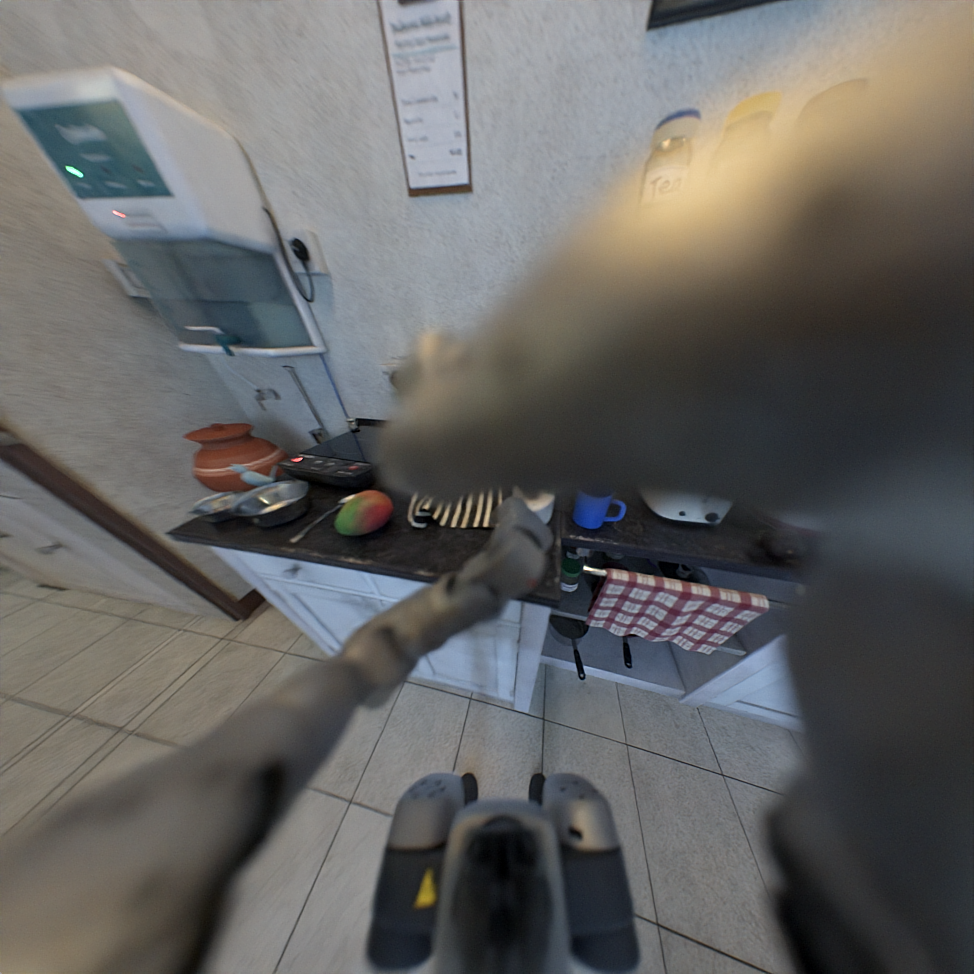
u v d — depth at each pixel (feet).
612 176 1.763
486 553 0.744
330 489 2.278
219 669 3.500
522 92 1.654
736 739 2.943
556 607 1.398
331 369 3.023
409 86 1.719
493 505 2.055
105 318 2.602
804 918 0.272
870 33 1.375
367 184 2.036
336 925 2.084
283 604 2.505
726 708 3.074
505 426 0.207
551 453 0.196
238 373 3.335
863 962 0.234
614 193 1.802
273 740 0.441
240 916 2.126
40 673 3.533
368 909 2.129
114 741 2.964
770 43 1.430
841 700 0.174
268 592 2.384
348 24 1.657
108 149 1.717
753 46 1.442
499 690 2.809
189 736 2.971
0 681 3.474
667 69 1.520
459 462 0.284
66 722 3.115
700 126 1.600
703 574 2.355
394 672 0.773
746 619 1.669
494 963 0.647
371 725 2.994
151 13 1.810
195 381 3.218
